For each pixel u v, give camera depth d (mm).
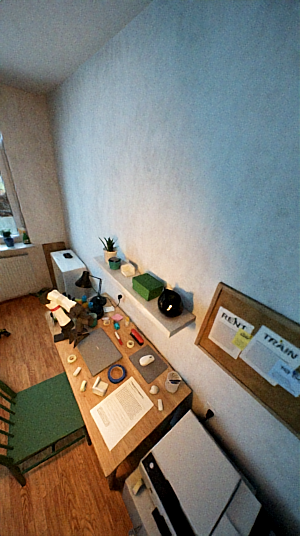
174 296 857
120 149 1045
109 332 1391
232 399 855
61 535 1009
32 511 1068
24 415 1112
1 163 1912
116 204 1244
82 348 1220
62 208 2395
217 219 678
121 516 1087
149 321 1303
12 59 1174
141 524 788
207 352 880
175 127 719
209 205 689
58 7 734
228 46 514
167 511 692
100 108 1097
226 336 769
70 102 1398
